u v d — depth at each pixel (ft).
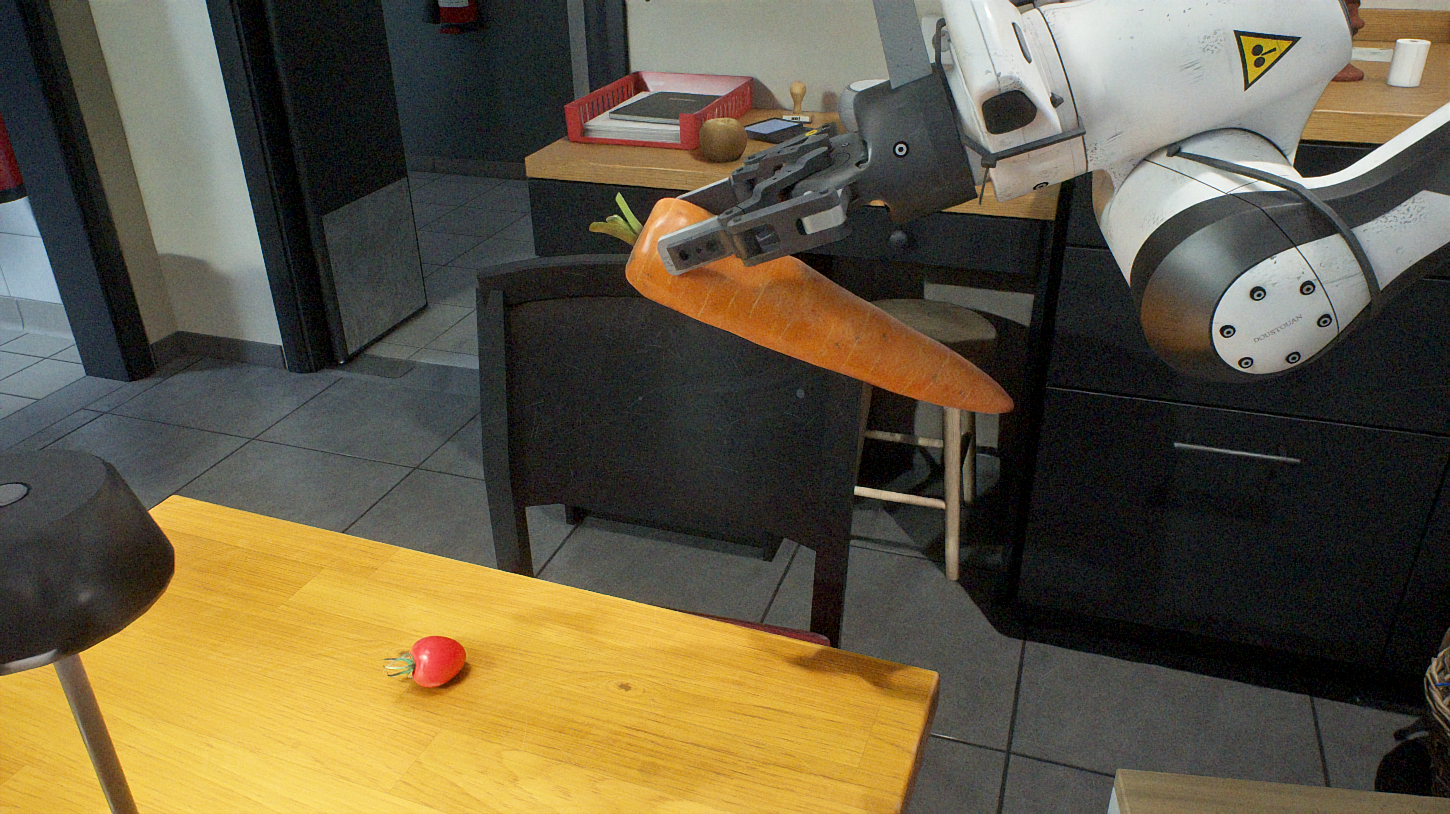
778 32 6.995
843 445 3.816
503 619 2.688
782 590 6.772
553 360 4.167
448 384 9.434
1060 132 1.734
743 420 4.082
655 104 6.805
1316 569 5.418
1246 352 1.655
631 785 2.209
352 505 7.735
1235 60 1.667
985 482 7.851
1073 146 1.762
